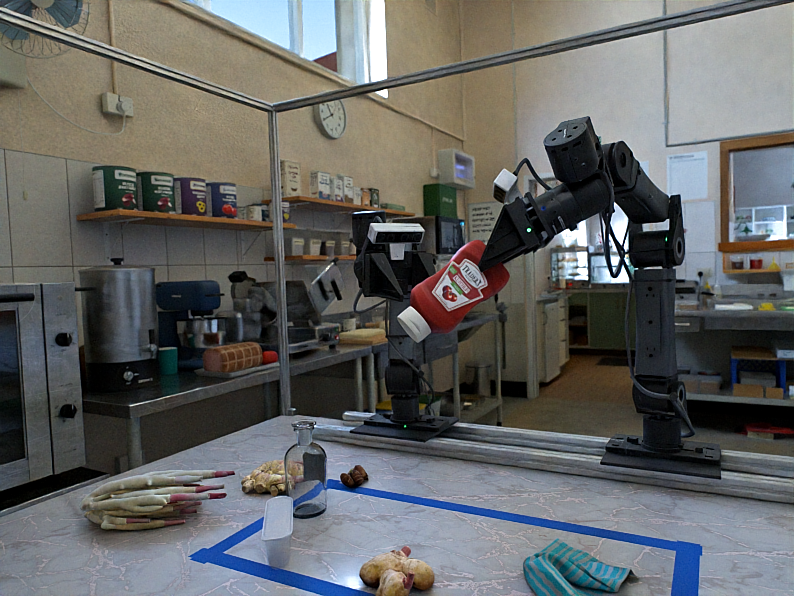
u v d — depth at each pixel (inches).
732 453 41.63
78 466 63.77
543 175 206.10
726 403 182.22
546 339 233.31
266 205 116.58
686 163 183.84
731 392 162.75
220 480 43.27
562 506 36.36
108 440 91.50
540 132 206.32
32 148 81.70
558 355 250.31
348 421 57.45
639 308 40.69
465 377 219.87
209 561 30.92
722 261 180.34
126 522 34.52
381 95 166.27
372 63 171.32
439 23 201.73
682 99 183.35
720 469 37.91
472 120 218.81
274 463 42.89
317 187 129.10
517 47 208.58
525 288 212.53
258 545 32.58
